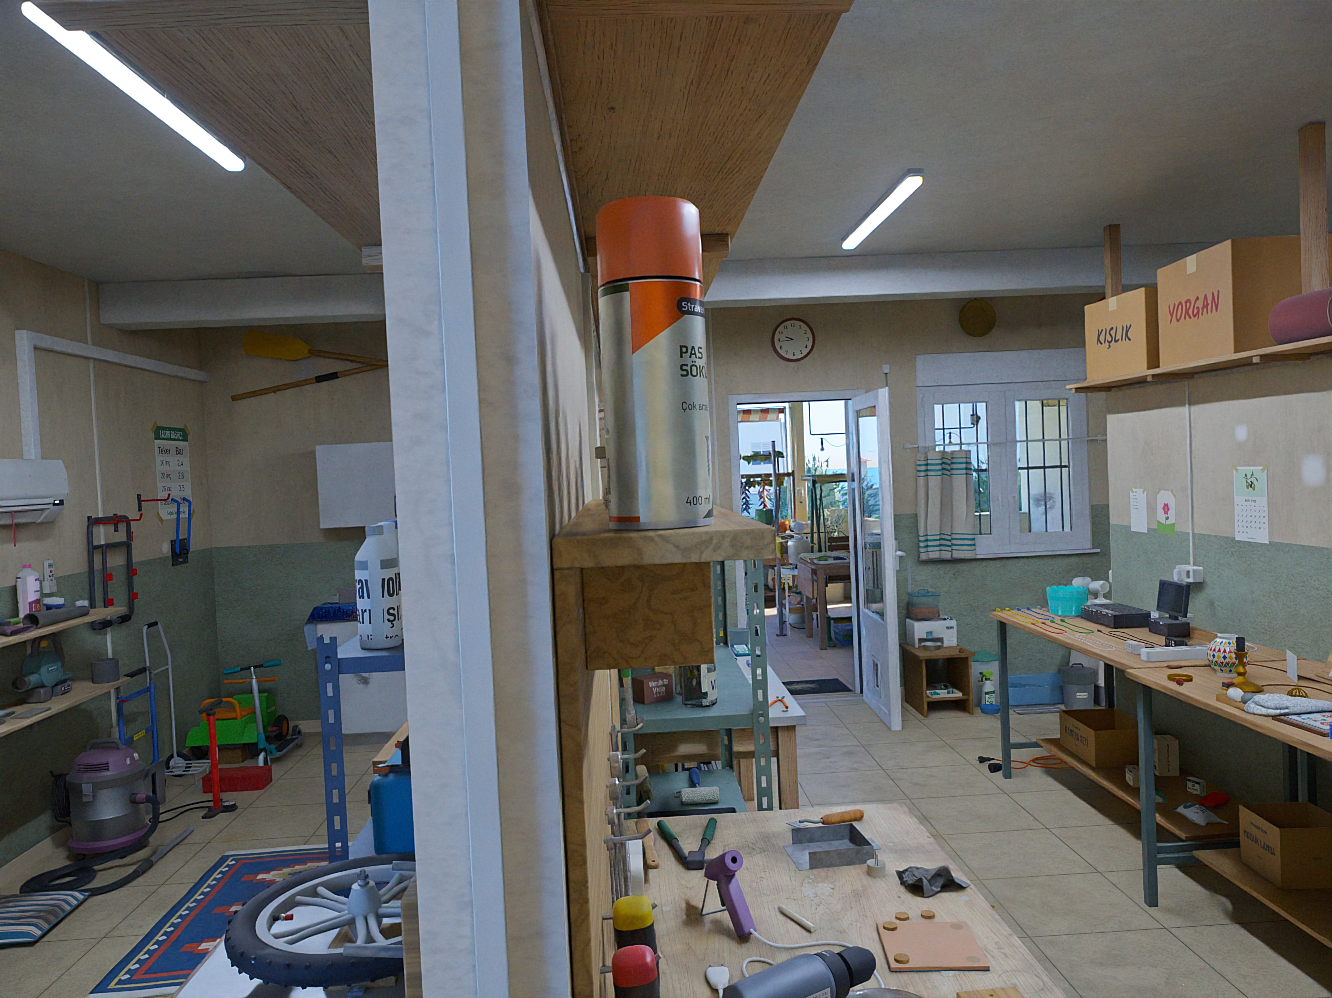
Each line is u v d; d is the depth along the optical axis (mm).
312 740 6528
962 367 6883
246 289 5397
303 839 4721
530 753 552
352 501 6435
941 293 5629
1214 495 4250
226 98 786
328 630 6256
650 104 839
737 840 2115
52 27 2291
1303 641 3736
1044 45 2791
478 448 537
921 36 2692
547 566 551
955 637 6628
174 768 5832
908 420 6873
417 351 542
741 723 2303
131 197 3837
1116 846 4201
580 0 595
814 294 5539
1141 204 4685
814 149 3625
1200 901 3665
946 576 6919
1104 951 3333
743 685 2596
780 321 6811
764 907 1792
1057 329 6901
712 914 1773
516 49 540
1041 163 3937
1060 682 6858
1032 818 4561
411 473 544
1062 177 4155
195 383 6545
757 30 706
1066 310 6900
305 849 4575
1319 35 2816
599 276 620
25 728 4548
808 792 5055
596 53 732
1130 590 4995
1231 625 4175
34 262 4793
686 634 679
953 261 5569
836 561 8885
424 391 543
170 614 6032
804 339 6793
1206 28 2730
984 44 2765
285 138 882
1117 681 5174
